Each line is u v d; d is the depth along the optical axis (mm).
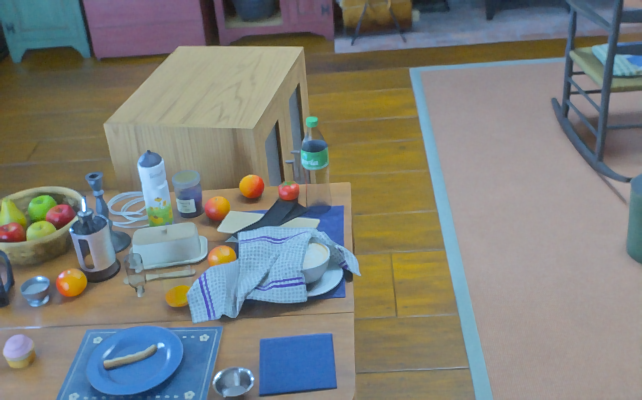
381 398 2494
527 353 2602
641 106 4040
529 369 2540
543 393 2449
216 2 5121
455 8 5562
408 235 3244
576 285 2877
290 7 5125
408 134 3999
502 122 4015
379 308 2867
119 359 1575
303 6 5121
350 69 4779
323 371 1532
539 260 3020
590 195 3376
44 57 5393
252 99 2330
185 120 2245
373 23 5065
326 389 1497
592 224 3193
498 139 3865
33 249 1893
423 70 4658
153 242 1850
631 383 2454
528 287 2889
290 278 1707
